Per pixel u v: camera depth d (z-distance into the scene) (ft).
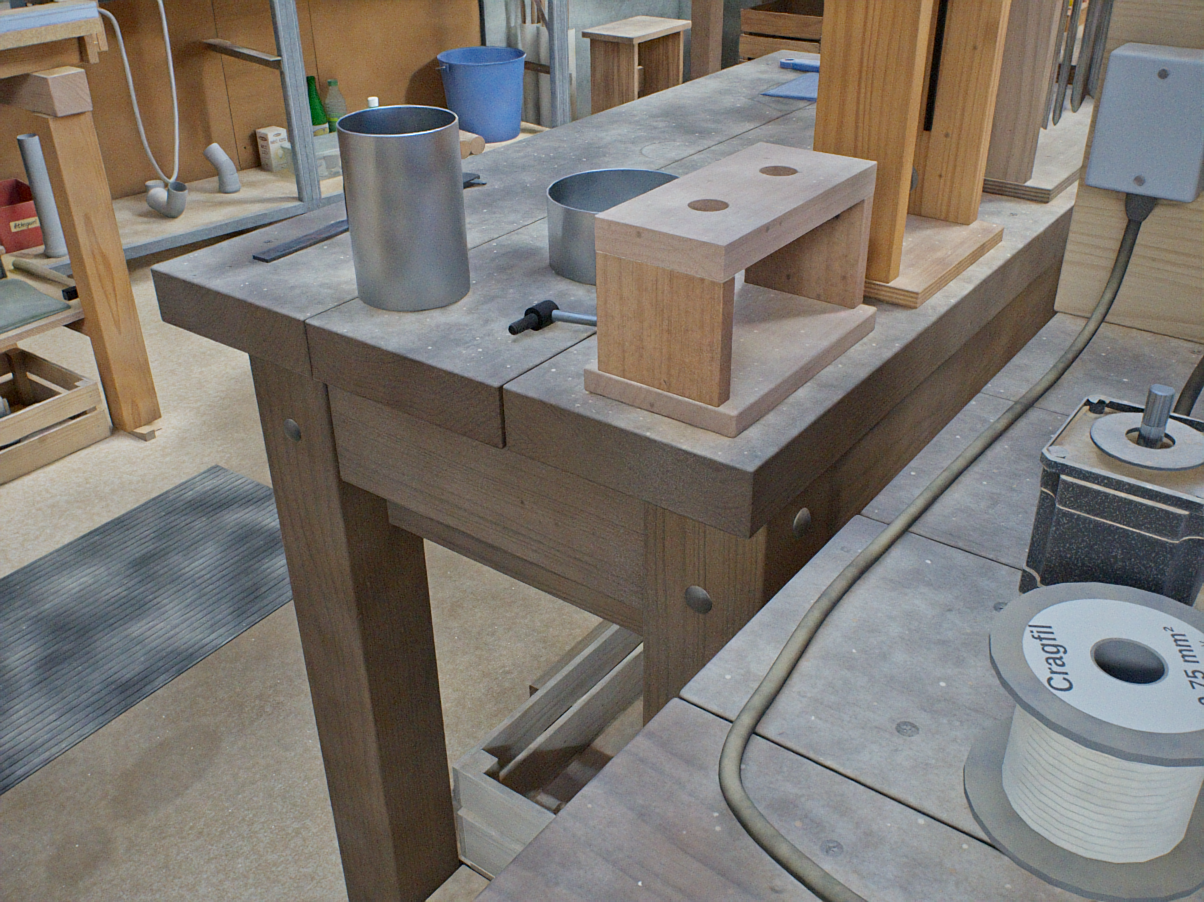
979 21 2.469
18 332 7.034
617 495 2.211
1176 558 1.254
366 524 2.885
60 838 4.753
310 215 2.920
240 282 2.529
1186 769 1.042
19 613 6.044
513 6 13.380
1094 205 2.121
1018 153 2.916
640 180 2.673
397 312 2.375
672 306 1.853
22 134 10.138
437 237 2.316
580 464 2.042
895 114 2.208
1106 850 1.086
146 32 10.556
